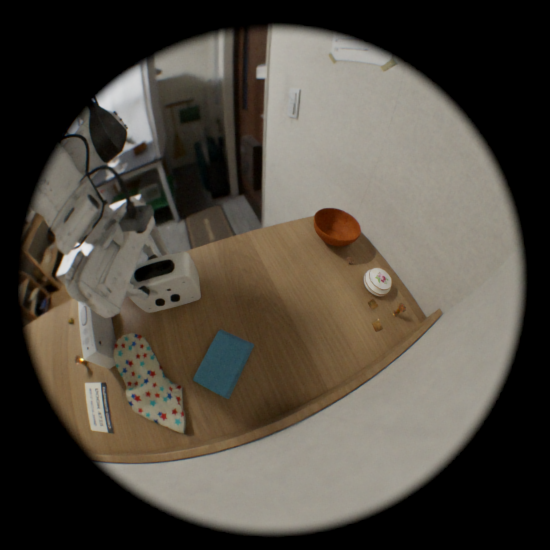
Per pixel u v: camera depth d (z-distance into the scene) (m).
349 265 0.435
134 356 0.290
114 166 1.018
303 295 0.386
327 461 0.082
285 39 0.319
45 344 0.252
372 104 0.281
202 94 1.588
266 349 0.325
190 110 1.670
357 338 0.340
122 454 0.161
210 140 1.752
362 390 0.221
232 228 1.732
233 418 0.257
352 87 0.292
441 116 0.162
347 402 0.205
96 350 0.219
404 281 0.415
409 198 0.326
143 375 0.274
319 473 0.071
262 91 0.822
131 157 1.267
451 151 0.187
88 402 0.217
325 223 0.483
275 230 0.484
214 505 0.056
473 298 0.200
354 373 0.304
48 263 1.136
